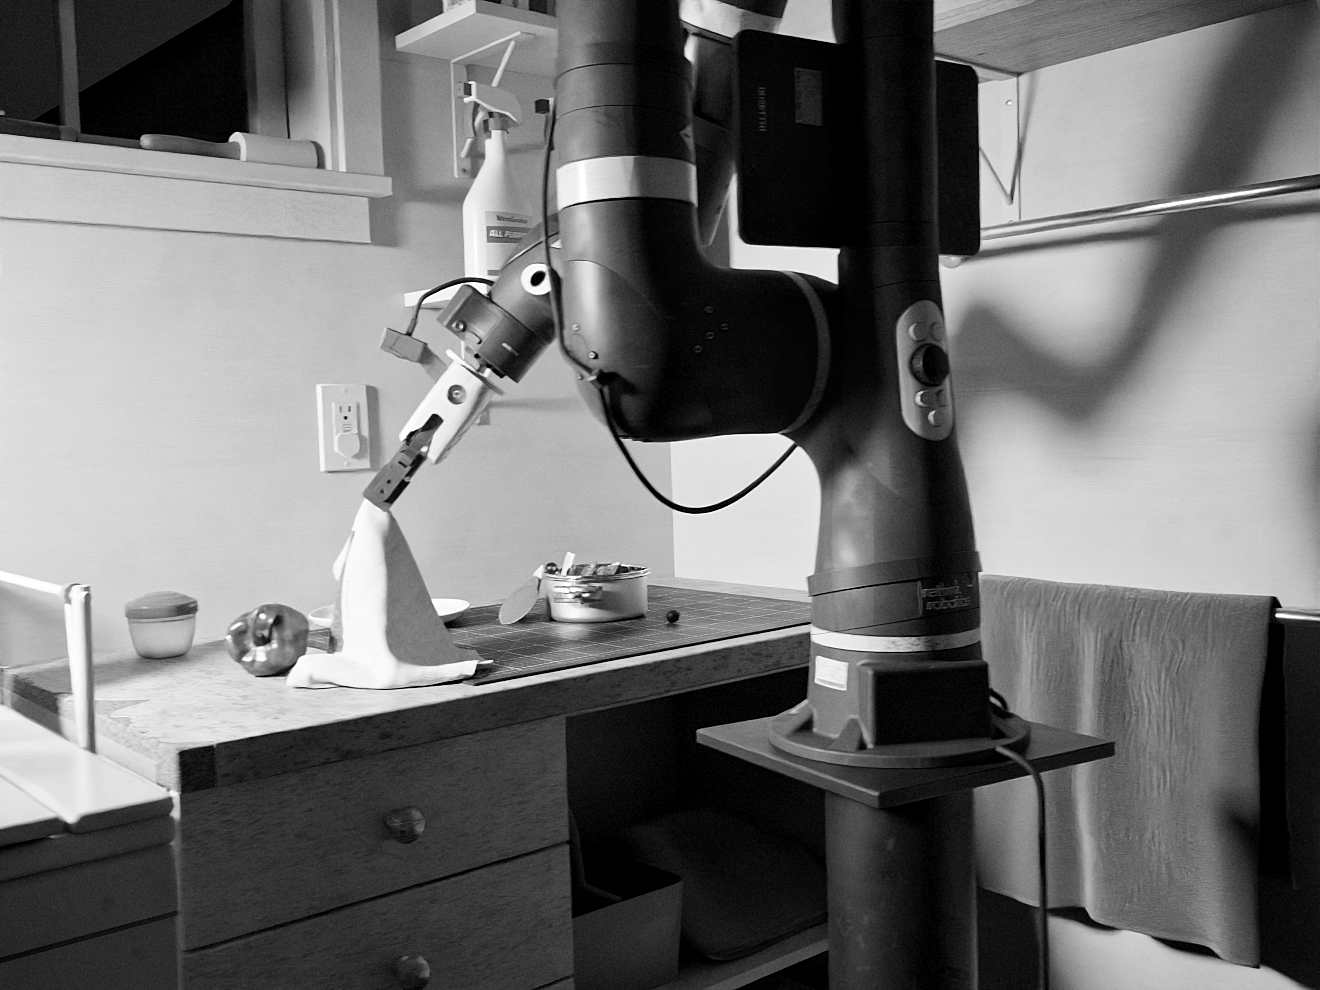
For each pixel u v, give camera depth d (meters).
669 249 0.975
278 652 1.333
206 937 1.099
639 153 0.964
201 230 1.599
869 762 0.979
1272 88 1.368
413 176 1.802
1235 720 1.336
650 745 2.068
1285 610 1.317
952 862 1.031
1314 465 1.360
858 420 1.033
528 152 1.926
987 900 1.704
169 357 1.589
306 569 1.712
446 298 1.717
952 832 1.030
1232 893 1.350
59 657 1.514
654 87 0.967
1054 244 1.572
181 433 1.601
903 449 1.014
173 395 1.593
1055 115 1.561
